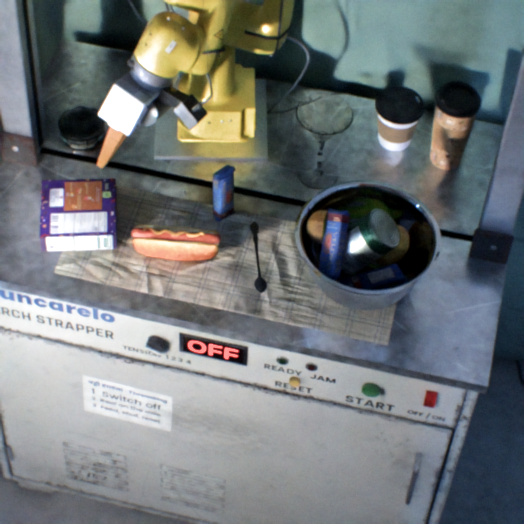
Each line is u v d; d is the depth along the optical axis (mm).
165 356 2360
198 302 2269
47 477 2804
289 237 2365
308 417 2399
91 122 2479
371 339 2238
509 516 2920
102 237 2305
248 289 2291
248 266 2321
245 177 2450
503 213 2266
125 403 2506
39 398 2567
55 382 2509
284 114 2553
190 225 2373
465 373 2204
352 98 2588
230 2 2132
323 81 2645
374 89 2630
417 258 2286
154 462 2650
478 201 2438
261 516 2716
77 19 2671
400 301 2290
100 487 2782
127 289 2282
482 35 2466
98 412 2554
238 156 2470
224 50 2150
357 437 2412
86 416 2576
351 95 2593
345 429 2401
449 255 2357
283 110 2560
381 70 2588
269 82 2605
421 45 2518
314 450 2479
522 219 2809
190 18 2328
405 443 2391
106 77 2595
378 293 2146
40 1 2657
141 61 2134
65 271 2299
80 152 2471
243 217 2389
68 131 2461
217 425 2491
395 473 2475
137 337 2336
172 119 2521
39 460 2755
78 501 2899
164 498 2750
